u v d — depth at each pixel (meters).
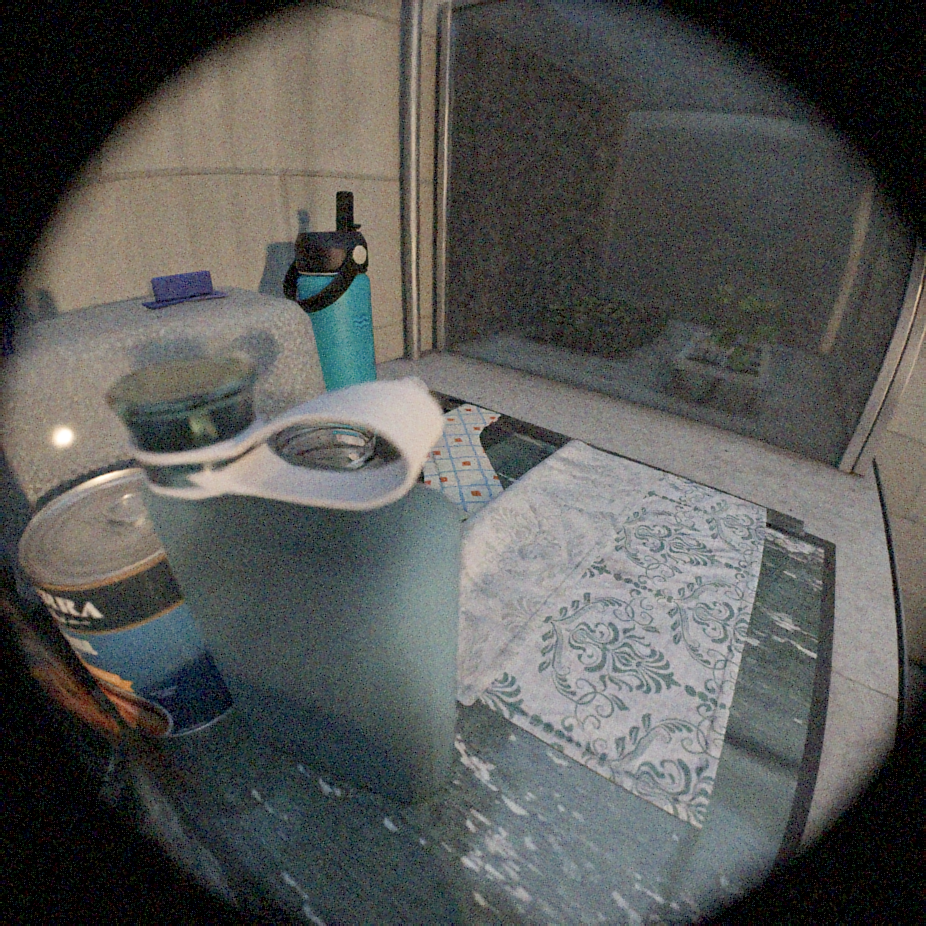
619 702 0.237
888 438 1.071
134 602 0.161
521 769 0.206
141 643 0.170
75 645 0.165
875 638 0.281
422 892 0.158
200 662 0.195
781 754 0.209
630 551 0.350
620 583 0.319
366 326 0.438
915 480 1.056
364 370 0.454
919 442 1.019
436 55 0.613
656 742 0.217
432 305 0.819
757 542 0.366
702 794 0.193
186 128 0.405
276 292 0.570
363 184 0.611
